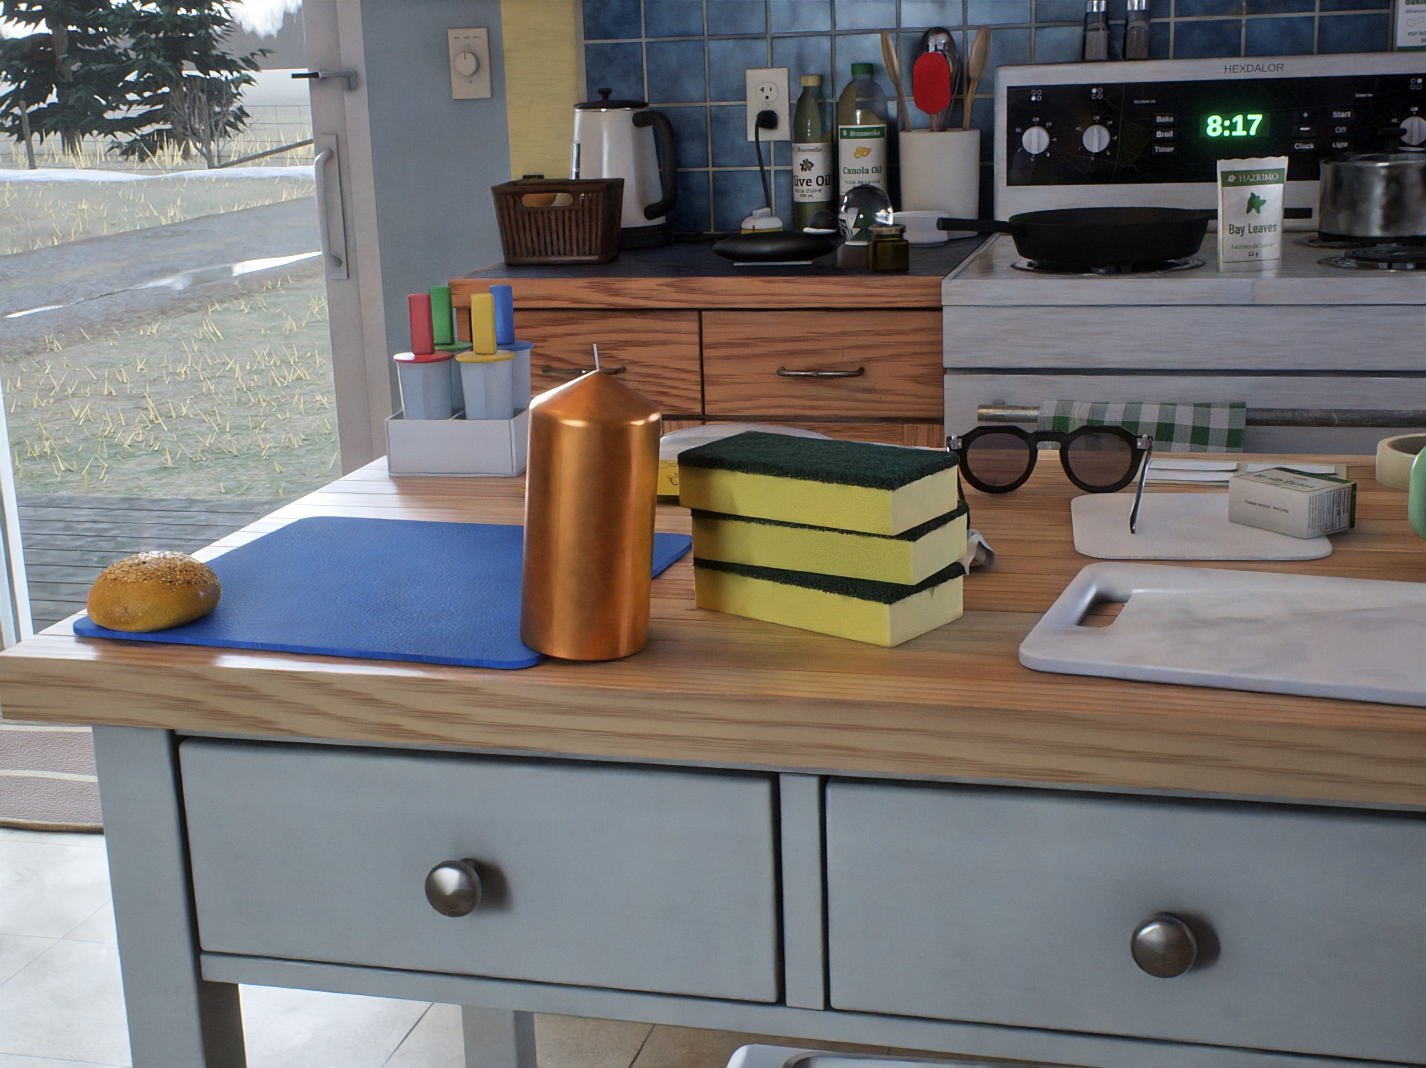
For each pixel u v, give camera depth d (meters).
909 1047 1.024
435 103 3.224
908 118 2.908
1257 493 1.218
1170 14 2.891
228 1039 1.164
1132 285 2.355
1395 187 2.576
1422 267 2.501
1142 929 0.940
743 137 3.099
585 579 0.997
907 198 2.928
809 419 2.596
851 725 0.947
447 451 1.467
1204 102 2.829
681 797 1.016
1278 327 2.329
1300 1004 0.958
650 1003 1.057
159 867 1.109
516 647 1.029
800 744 0.957
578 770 1.028
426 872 1.067
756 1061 1.425
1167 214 2.598
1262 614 1.025
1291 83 2.793
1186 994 0.972
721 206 3.136
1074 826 0.965
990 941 0.992
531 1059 1.699
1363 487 1.335
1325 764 0.892
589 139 2.937
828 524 1.019
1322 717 0.896
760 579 1.072
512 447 1.457
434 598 1.128
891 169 3.052
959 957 0.999
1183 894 0.959
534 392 2.664
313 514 1.368
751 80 3.067
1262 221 2.401
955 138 2.877
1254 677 0.931
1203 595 1.064
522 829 1.045
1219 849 0.949
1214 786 0.908
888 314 2.512
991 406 2.377
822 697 0.948
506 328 1.511
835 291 2.506
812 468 1.018
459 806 1.051
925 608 1.041
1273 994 0.960
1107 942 0.976
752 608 1.080
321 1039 2.446
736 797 1.008
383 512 1.366
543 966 1.063
